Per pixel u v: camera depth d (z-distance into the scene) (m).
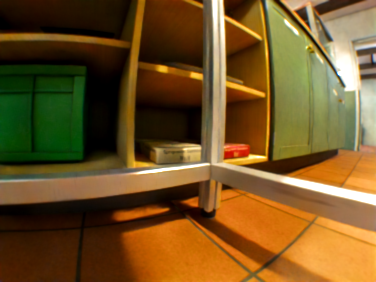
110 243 0.249
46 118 0.325
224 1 0.631
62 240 0.227
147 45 0.668
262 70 0.587
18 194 0.154
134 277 0.182
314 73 0.811
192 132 1.091
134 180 0.255
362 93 4.192
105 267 0.191
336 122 1.195
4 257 0.139
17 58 0.272
